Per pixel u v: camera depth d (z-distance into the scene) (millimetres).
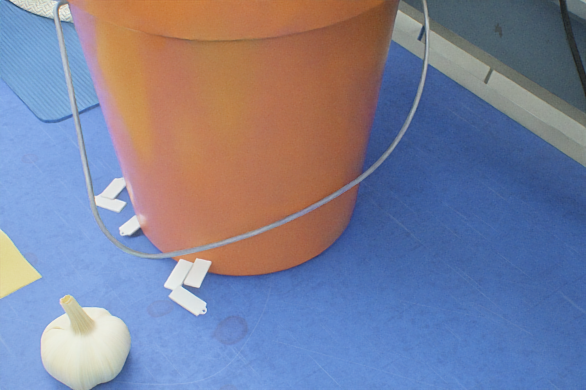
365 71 633
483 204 802
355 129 672
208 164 641
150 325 704
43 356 643
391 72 946
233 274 733
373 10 594
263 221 687
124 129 658
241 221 684
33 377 669
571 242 768
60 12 1001
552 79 950
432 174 831
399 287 732
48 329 651
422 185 820
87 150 855
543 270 745
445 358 681
